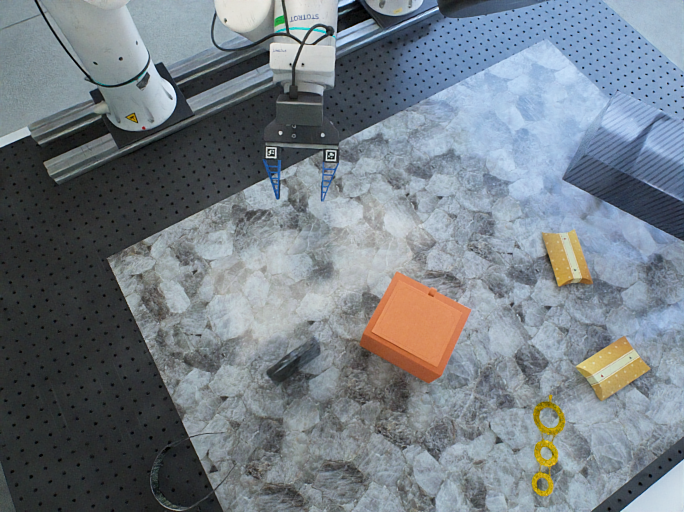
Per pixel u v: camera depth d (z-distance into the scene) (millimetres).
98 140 1016
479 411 854
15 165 1035
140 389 858
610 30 1226
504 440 836
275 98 1120
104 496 791
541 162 1064
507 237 990
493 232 994
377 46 1189
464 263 965
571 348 902
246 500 792
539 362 890
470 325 915
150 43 2325
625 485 813
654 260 976
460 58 1179
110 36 821
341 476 809
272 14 712
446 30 1215
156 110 1008
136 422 837
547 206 1020
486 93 1137
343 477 808
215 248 967
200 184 1026
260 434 832
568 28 1226
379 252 971
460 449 829
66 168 990
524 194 1031
